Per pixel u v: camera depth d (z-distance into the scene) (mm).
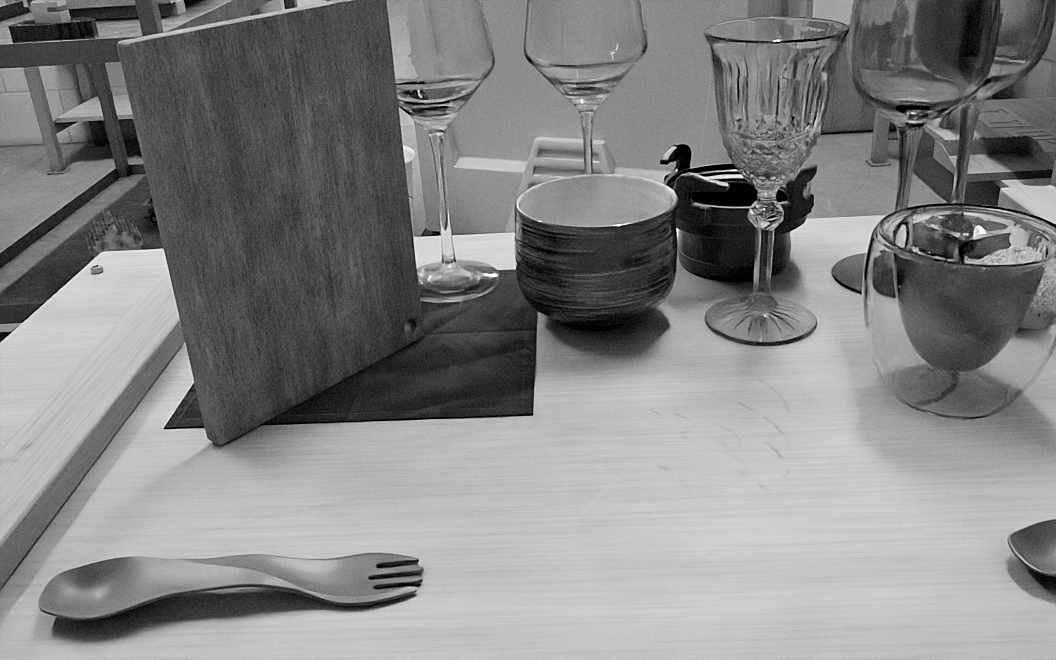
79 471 487
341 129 522
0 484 459
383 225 563
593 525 434
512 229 2204
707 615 379
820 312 612
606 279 562
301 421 528
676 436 495
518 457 486
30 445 489
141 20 1719
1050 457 459
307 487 474
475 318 632
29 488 455
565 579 403
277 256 509
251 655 375
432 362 581
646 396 532
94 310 684
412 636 379
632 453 483
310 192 516
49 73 4069
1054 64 3442
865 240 715
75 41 1738
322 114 510
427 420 523
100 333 649
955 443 474
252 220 492
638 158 2057
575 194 638
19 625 398
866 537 415
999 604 375
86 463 494
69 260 2262
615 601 389
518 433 506
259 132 483
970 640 360
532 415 521
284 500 465
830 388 528
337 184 529
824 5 3866
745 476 460
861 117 3583
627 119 2029
